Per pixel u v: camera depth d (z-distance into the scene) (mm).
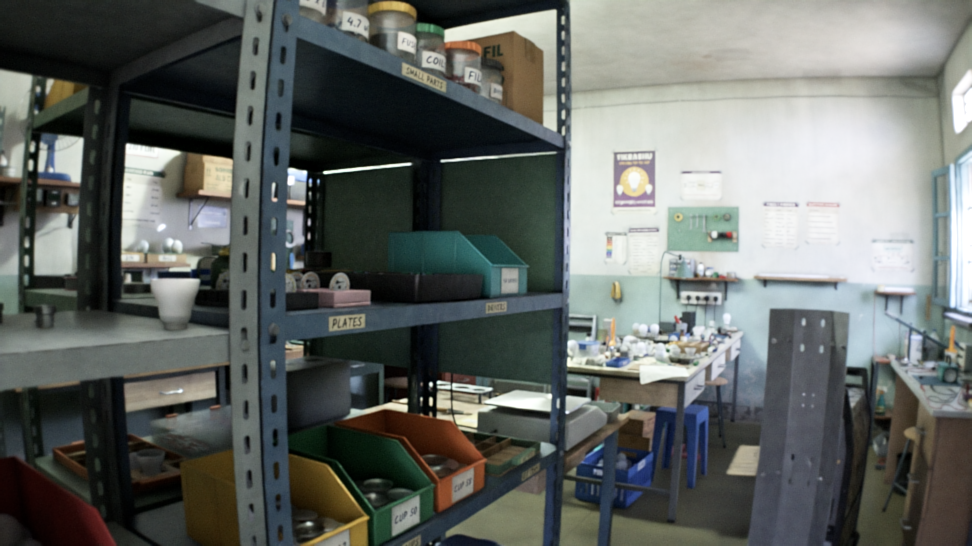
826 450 1789
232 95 1040
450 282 1020
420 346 1621
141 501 966
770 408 1891
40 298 1013
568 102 1410
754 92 4840
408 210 1672
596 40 4261
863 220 4424
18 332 549
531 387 5950
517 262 1283
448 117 1241
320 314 753
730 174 4978
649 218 5348
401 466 1028
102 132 849
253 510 657
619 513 3067
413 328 1630
